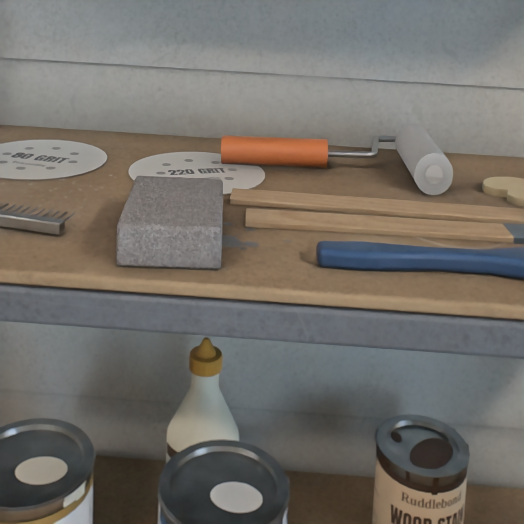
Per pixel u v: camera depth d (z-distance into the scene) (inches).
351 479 32.11
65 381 32.75
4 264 18.09
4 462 24.61
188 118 31.22
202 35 30.76
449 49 30.38
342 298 17.50
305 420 32.58
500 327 17.33
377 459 28.16
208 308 17.59
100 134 30.48
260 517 22.60
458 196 25.02
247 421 32.69
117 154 27.79
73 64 31.22
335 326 17.50
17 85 31.40
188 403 28.91
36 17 30.98
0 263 18.13
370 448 32.57
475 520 30.15
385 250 18.84
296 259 19.28
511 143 30.74
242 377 32.39
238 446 25.75
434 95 30.70
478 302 17.44
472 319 17.41
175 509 22.74
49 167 25.62
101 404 32.91
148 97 31.21
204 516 22.75
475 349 17.42
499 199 24.94
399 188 25.54
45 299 17.74
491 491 31.83
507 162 29.52
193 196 20.34
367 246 19.04
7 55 31.17
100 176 25.13
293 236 20.80
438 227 21.55
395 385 32.13
